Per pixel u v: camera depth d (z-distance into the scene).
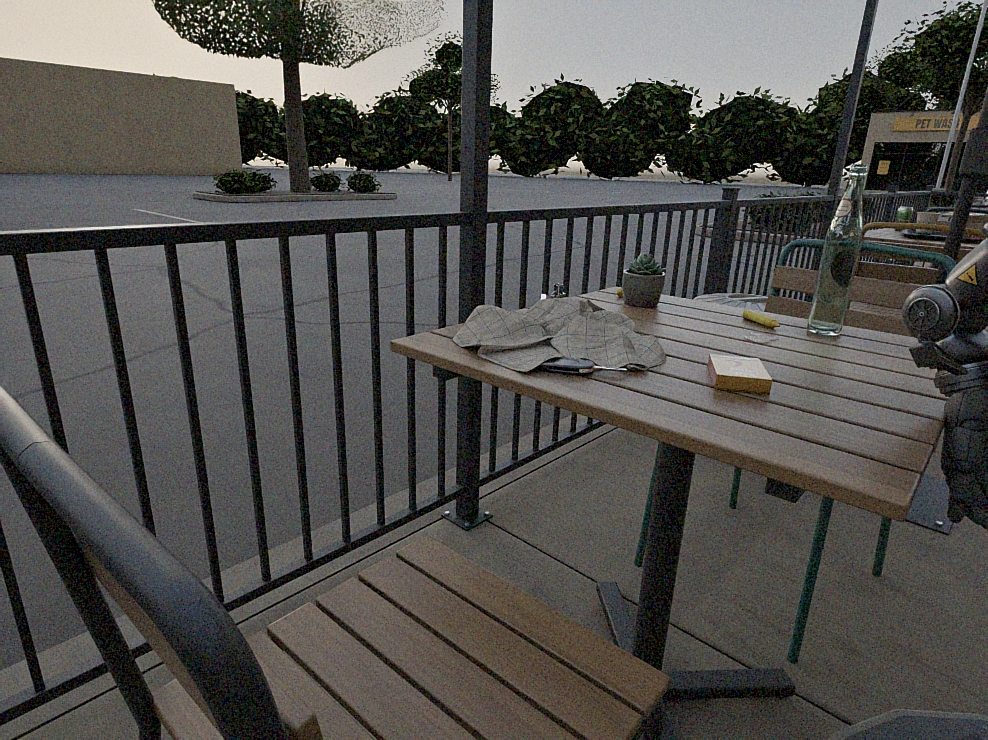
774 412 0.696
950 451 0.689
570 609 1.426
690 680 1.187
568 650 0.706
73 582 0.532
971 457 0.669
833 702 1.197
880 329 1.431
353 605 0.766
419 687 0.656
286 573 1.341
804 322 1.125
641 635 1.126
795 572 1.584
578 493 1.935
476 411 1.662
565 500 1.891
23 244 0.855
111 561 0.255
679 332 1.028
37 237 0.865
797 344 0.978
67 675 1.062
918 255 1.383
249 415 1.189
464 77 1.398
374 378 1.402
